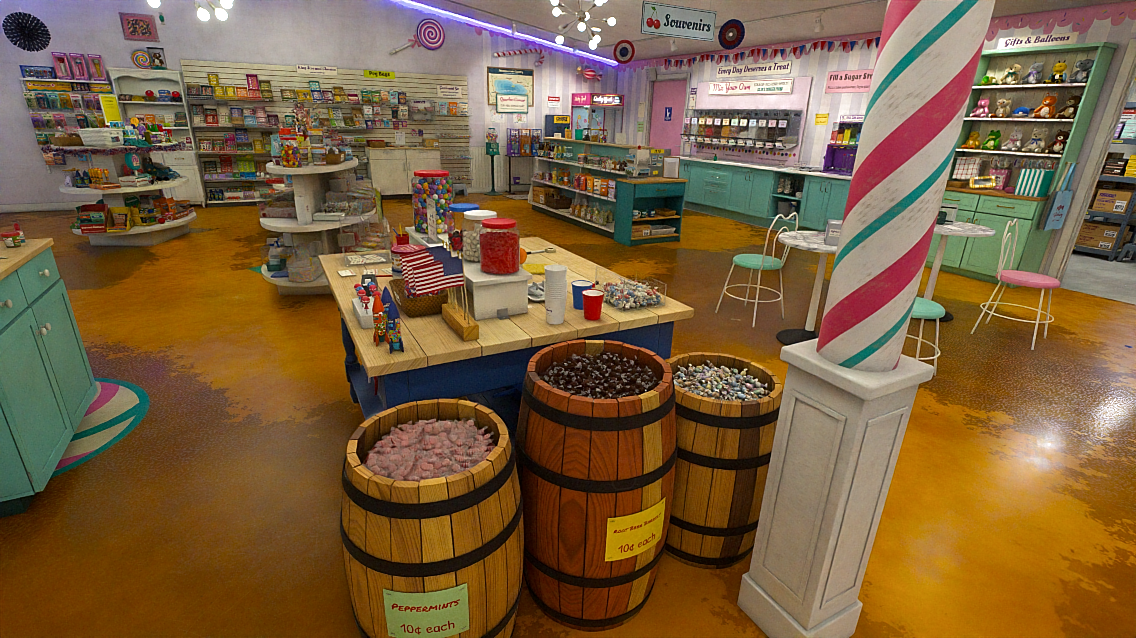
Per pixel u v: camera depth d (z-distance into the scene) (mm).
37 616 1660
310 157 4477
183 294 4506
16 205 7567
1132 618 1760
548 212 8473
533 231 7309
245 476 2314
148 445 2505
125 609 1692
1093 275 5902
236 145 8323
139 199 6128
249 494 2208
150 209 5981
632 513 1477
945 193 5708
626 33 8723
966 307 4740
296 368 3285
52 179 7666
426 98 9649
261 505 2149
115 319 3947
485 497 1282
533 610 1728
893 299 1245
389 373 1571
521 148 10499
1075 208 5166
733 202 8411
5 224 6837
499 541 1337
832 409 1354
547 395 1438
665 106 10222
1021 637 1684
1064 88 5104
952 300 4919
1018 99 5422
